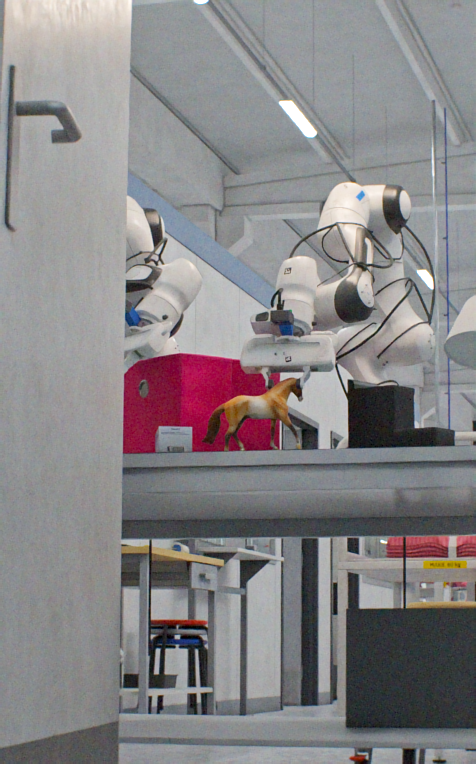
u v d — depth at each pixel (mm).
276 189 26296
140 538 4547
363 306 3947
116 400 3050
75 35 2660
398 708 3720
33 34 2346
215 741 3206
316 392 14000
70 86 2620
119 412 3083
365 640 3758
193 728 3639
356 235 4073
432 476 3131
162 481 3255
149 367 3965
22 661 2260
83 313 2730
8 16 2191
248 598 11829
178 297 3939
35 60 2361
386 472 3153
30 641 2312
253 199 26362
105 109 2942
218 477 3229
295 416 13239
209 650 8963
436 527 4360
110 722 2953
